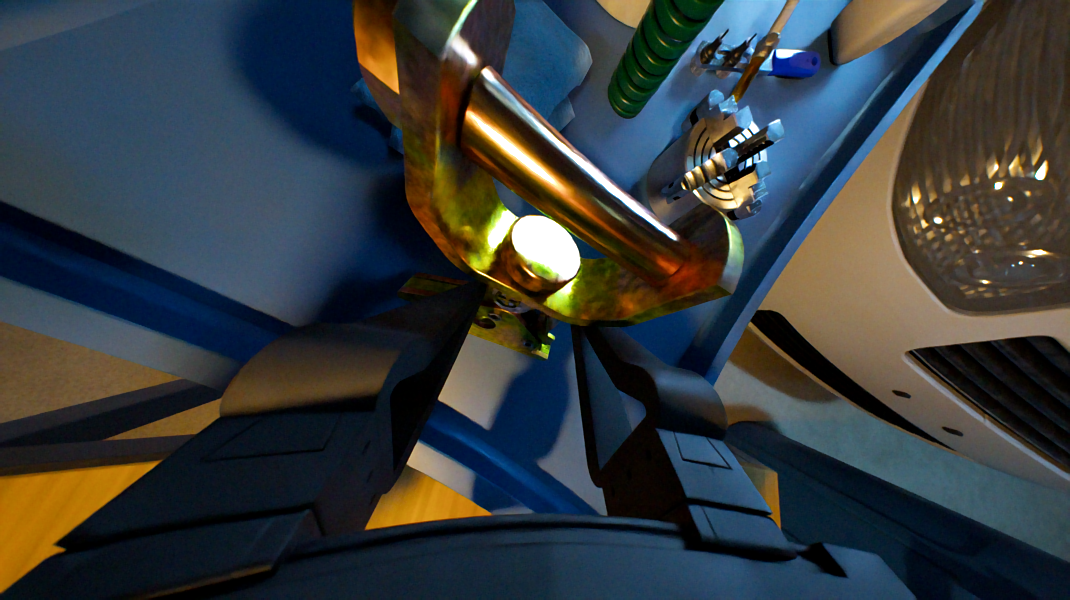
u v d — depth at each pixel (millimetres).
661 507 58
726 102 190
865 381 852
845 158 284
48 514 265
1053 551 1811
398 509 325
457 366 173
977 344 657
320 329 52
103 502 271
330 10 166
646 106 236
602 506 202
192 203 144
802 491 982
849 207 624
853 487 948
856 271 650
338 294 156
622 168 226
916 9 262
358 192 162
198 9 151
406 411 79
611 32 226
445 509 339
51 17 139
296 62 159
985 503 1718
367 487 58
